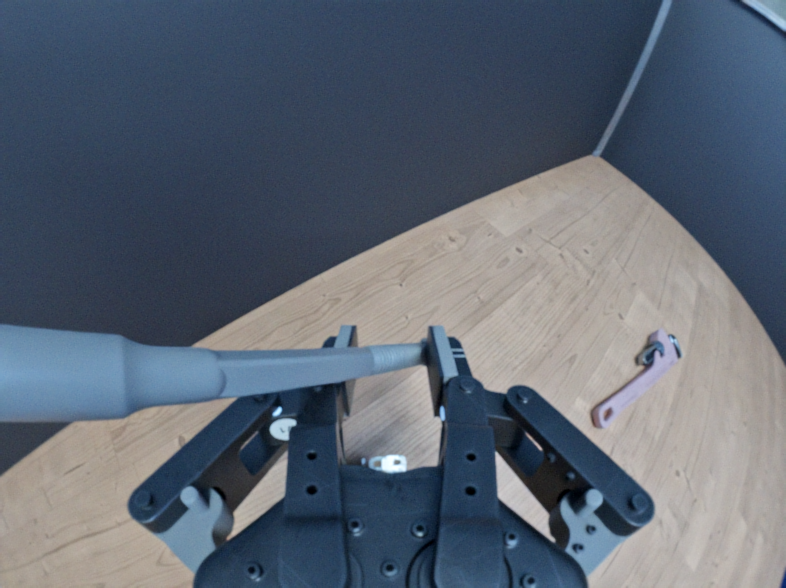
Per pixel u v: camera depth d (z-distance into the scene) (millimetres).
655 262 459
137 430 220
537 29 227
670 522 184
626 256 451
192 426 237
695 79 333
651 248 486
